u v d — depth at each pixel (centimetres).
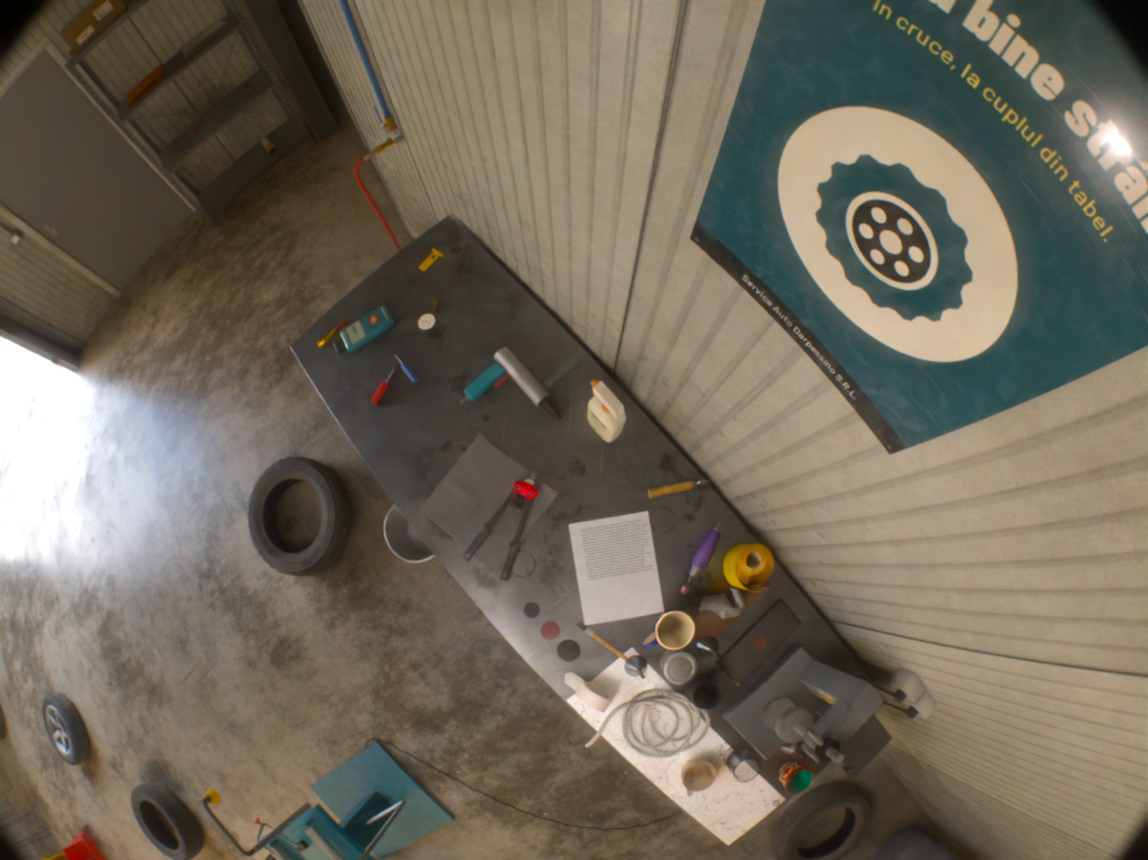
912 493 61.1
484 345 146.0
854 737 102.4
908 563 73.0
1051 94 12.9
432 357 145.5
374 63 101.2
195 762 192.2
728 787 118.5
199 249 260.9
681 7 33.9
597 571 132.9
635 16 39.0
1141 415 19.2
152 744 192.2
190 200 227.0
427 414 142.0
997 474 42.3
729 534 134.3
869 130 30.0
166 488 227.2
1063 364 26.0
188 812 180.3
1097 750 33.7
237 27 150.1
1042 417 31.9
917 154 27.7
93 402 240.4
